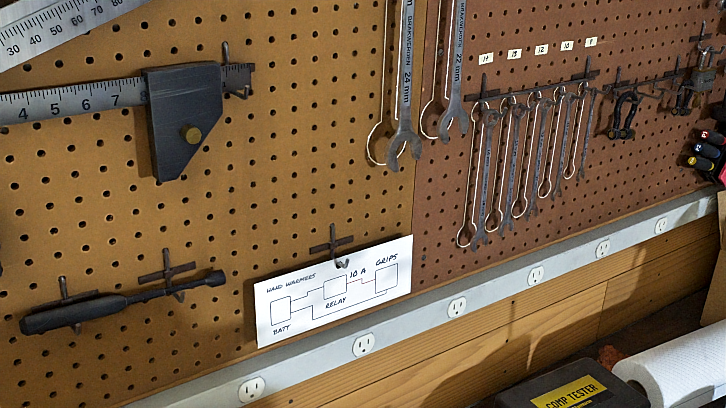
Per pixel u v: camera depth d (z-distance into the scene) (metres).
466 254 1.036
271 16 0.720
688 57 1.186
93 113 0.650
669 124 1.227
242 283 0.819
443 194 0.964
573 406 1.048
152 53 0.661
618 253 1.289
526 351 1.229
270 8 0.714
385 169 0.883
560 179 1.062
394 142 0.832
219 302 0.810
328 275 0.868
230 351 0.846
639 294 1.393
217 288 0.801
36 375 0.712
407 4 0.777
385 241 0.929
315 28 0.752
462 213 0.998
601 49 1.044
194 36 0.679
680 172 1.310
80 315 0.687
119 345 0.755
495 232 1.057
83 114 0.645
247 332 0.850
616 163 1.176
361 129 0.838
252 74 0.729
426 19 0.835
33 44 0.572
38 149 0.633
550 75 0.999
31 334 0.667
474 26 0.882
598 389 1.084
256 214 0.795
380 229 0.950
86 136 0.654
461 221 1.003
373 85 0.824
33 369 0.708
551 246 1.151
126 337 0.756
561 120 1.050
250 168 0.769
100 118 0.655
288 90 0.761
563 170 1.098
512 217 1.067
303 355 0.879
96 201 0.682
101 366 0.751
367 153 0.857
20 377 0.703
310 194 0.829
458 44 0.841
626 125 1.102
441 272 1.018
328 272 0.867
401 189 0.913
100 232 0.696
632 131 1.109
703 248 1.483
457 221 0.998
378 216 0.906
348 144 0.835
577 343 1.322
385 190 0.899
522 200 1.066
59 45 0.612
